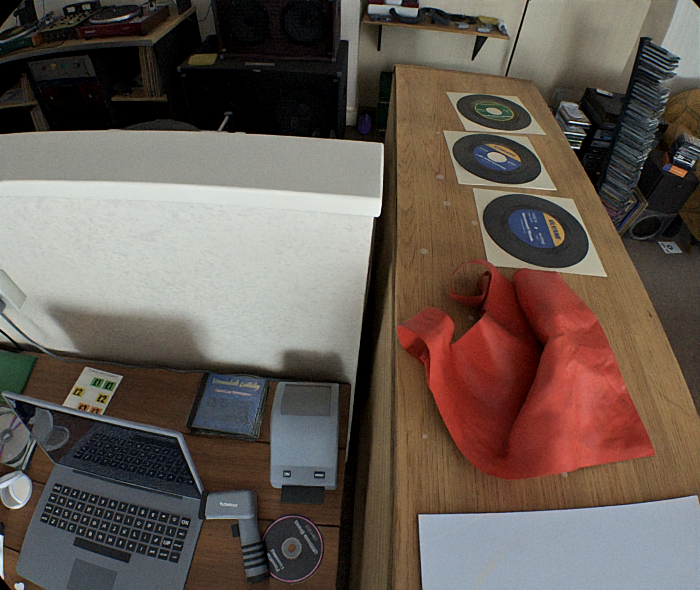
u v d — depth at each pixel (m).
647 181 2.108
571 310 0.469
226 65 2.159
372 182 0.492
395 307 0.511
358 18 2.406
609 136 2.151
